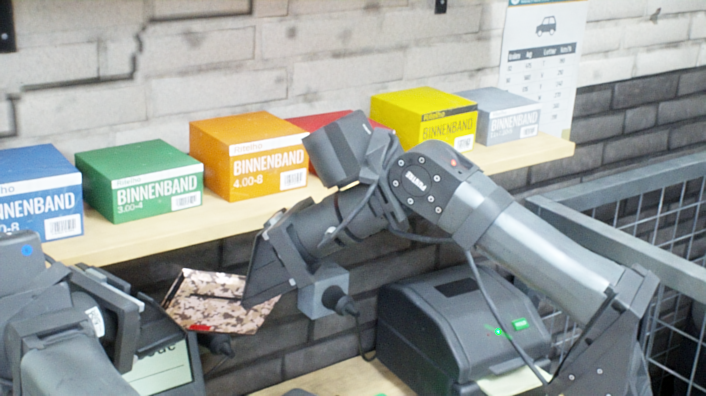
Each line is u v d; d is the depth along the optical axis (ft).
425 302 4.665
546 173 5.700
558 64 5.409
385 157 2.952
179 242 3.344
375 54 4.554
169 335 2.952
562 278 2.723
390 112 4.225
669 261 4.785
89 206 3.505
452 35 4.831
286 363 4.896
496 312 2.801
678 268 4.719
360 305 5.088
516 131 4.545
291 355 4.894
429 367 4.628
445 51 4.826
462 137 4.292
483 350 4.502
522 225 2.771
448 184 2.836
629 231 6.504
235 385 4.721
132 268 4.109
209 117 4.098
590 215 6.141
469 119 4.283
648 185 6.081
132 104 3.841
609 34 5.621
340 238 3.059
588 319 2.712
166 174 3.417
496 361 4.517
